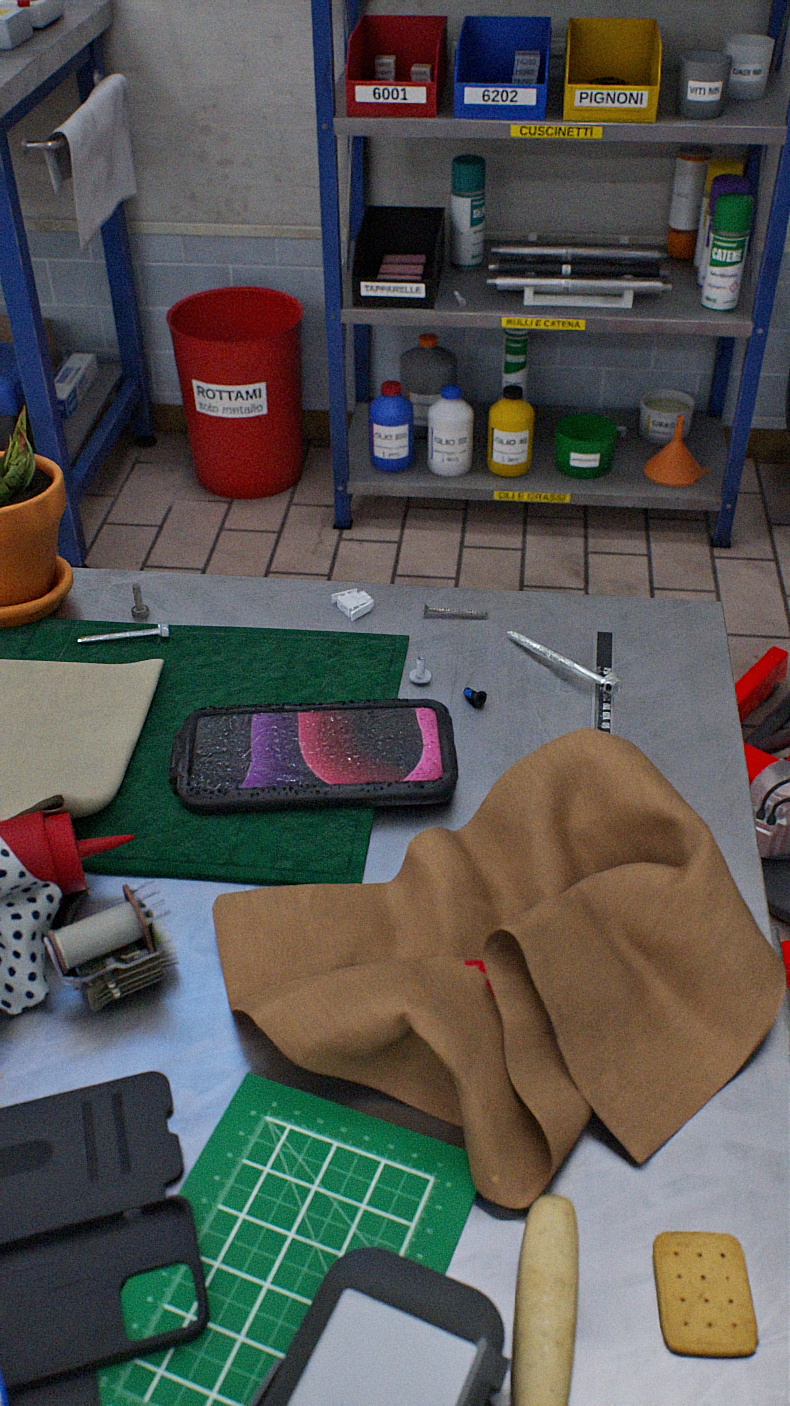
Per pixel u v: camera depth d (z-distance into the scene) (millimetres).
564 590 2482
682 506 2543
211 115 2531
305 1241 595
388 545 2611
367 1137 636
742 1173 622
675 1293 573
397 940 731
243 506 2734
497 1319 548
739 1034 670
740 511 2696
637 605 984
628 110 2101
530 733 871
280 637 951
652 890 693
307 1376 533
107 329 2839
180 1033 688
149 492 2782
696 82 2081
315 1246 593
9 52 2107
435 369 2625
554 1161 603
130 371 2817
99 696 893
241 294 2717
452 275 2477
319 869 772
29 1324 565
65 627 963
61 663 926
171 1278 582
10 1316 568
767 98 2209
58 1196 613
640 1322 568
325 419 2919
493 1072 617
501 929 647
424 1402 525
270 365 2567
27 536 914
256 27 2420
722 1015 675
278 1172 622
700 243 2446
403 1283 559
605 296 2378
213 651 938
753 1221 603
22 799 815
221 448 2675
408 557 2577
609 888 714
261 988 708
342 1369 535
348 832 796
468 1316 548
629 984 672
